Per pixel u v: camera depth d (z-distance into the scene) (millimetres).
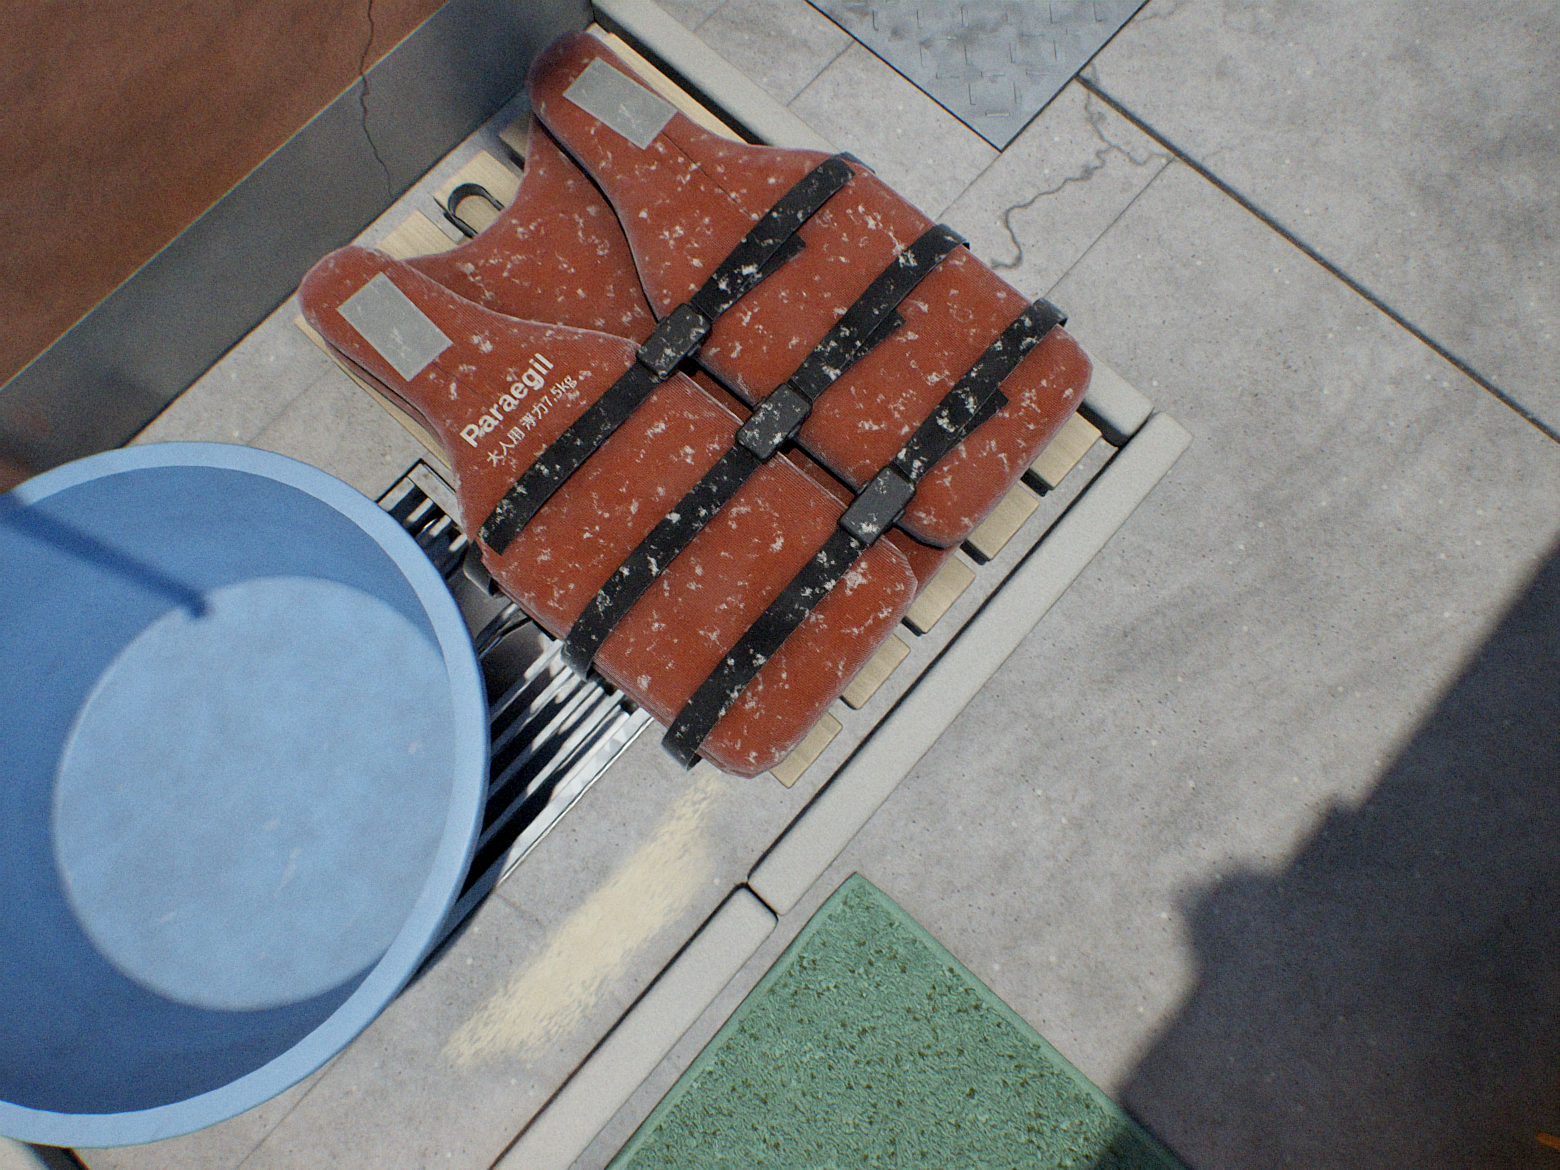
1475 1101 802
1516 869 842
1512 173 989
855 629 778
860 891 829
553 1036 813
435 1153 794
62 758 856
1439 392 937
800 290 841
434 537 908
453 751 860
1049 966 825
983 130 1004
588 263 892
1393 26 1027
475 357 826
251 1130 797
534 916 834
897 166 991
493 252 895
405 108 921
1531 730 867
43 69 669
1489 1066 808
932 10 1035
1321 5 1032
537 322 845
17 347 786
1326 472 920
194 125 777
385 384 843
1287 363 944
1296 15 1030
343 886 835
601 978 823
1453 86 1011
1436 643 884
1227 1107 801
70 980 778
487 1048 810
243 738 862
